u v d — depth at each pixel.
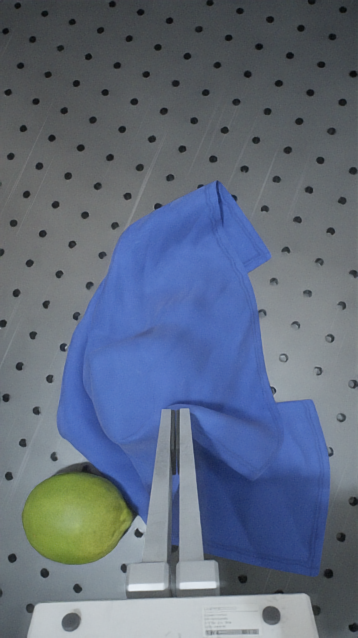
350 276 0.411
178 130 0.429
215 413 0.321
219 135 0.426
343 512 0.373
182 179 0.423
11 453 0.400
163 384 0.330
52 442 0.399
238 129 0.425
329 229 0.410
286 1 0.439
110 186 0.427
